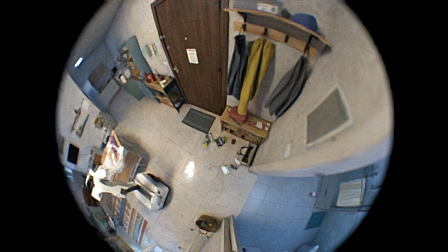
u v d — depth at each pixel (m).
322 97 0.377
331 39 0.204
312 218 0.816
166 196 1.198
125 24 0.493
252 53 0.670
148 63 1.448
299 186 1.315
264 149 1.263
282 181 1.416
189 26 0.647
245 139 1.739
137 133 1.844
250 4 0.266
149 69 1.550
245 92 0.896
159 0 0.295
